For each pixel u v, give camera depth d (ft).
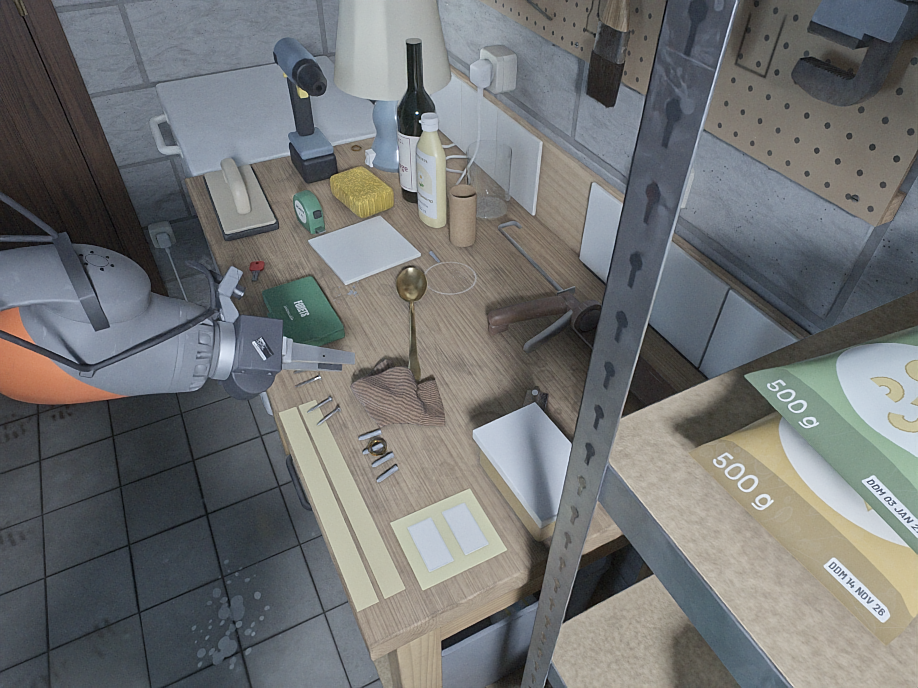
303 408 2.825
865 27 1.657
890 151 1.887
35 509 5.734
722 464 1.245
